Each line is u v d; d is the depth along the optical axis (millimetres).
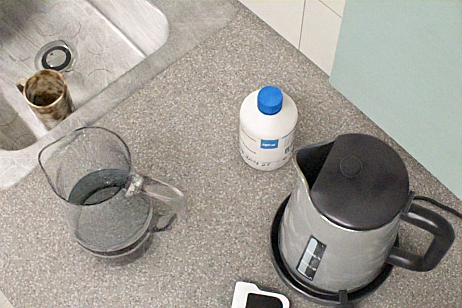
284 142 911
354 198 717
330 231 731
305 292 873
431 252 776
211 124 1016
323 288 858
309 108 1028
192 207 954
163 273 909
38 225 942
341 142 752
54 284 901
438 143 333
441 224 720
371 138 755
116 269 912
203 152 995
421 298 887
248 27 1100
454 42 274
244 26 1101
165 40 1165
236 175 977
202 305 888
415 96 324
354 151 744
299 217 777
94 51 1289
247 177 975
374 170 732
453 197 956
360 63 345
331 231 730
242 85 1048
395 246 901
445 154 334
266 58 1071
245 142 930
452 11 262
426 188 964
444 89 301
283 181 972
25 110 1229
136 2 1166
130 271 911
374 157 740
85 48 1293
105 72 1266
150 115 1025
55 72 1154
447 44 279
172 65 1067
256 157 944
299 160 764
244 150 955
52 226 941
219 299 892
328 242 751
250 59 1071
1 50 1296
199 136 1007
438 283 896
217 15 1110
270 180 973
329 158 744
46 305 887
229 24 1104
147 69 1061
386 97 346
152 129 1013
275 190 965
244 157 974
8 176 976
